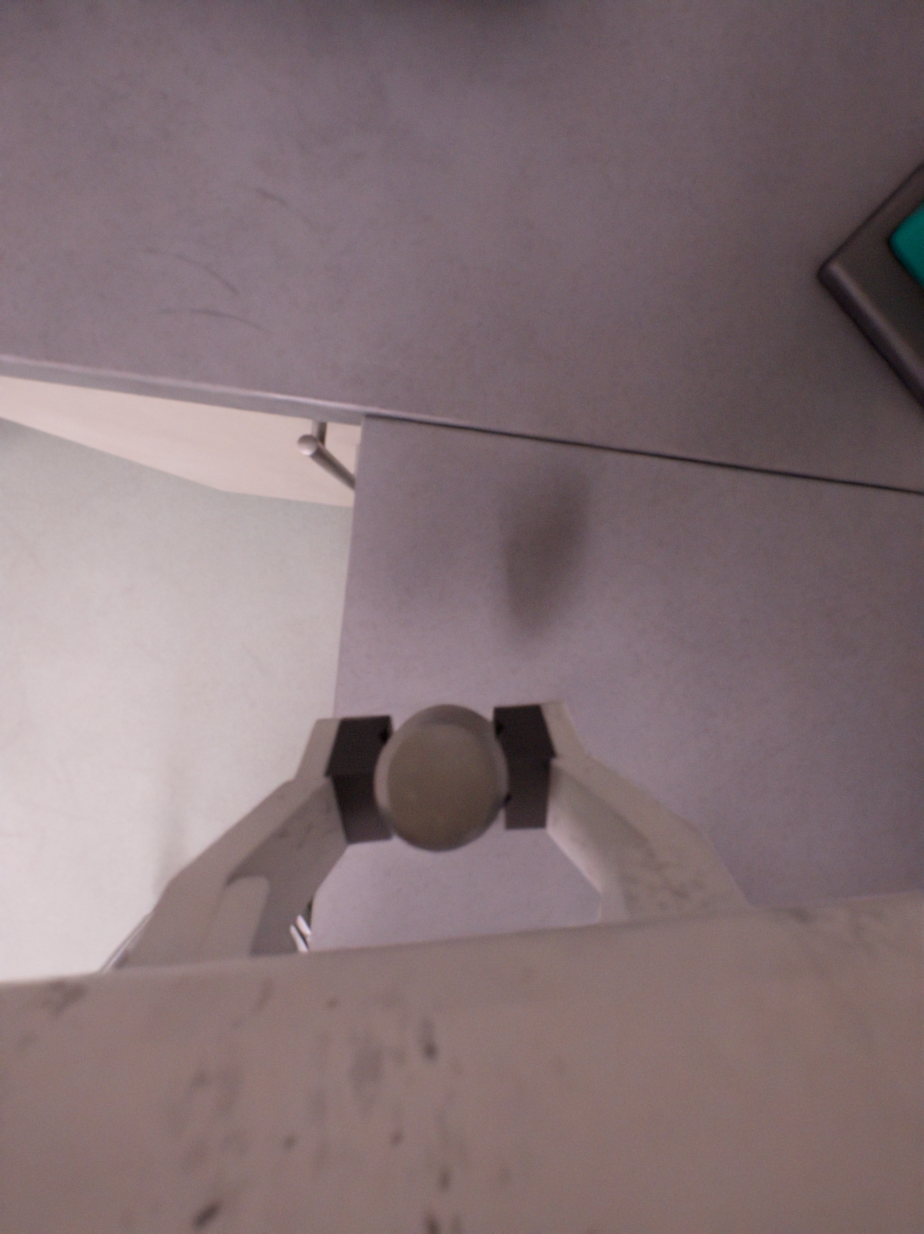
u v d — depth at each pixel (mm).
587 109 178
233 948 50
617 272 184
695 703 202
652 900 53
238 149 173
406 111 175
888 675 206
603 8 175
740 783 207
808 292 189
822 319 190
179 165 173
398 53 173
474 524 190
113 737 1083
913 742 209
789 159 184
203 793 1106
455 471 188
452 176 178
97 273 174
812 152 184
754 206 185
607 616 197
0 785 1079
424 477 187
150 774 1095
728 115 181
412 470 187
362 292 180
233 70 171
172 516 1045
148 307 176
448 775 65
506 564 192
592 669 198
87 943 1124
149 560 1051
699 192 183
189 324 178
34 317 175
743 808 208
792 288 188
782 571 199
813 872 213
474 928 206
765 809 209
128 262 175
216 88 171
